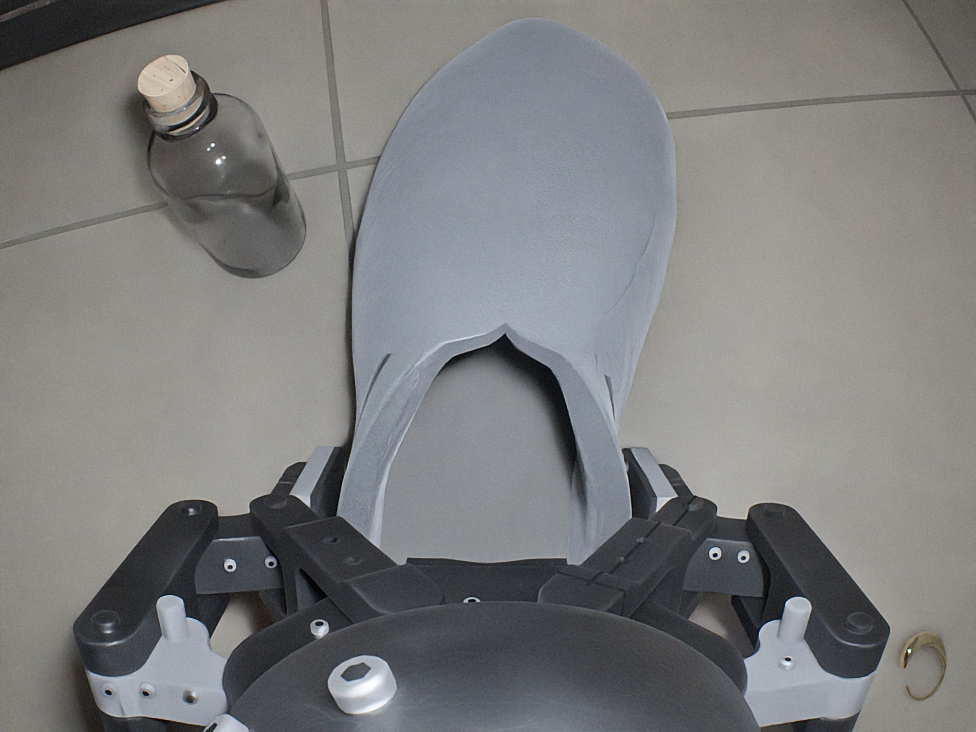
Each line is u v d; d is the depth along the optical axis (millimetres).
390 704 59
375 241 209
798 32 299
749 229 263
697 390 243
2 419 259
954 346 238
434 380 239
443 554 217
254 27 322
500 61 234
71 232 288
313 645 76
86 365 265
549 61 233
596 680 61
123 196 292
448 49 306
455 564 135
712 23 303
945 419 228
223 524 156
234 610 227
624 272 189
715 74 292
